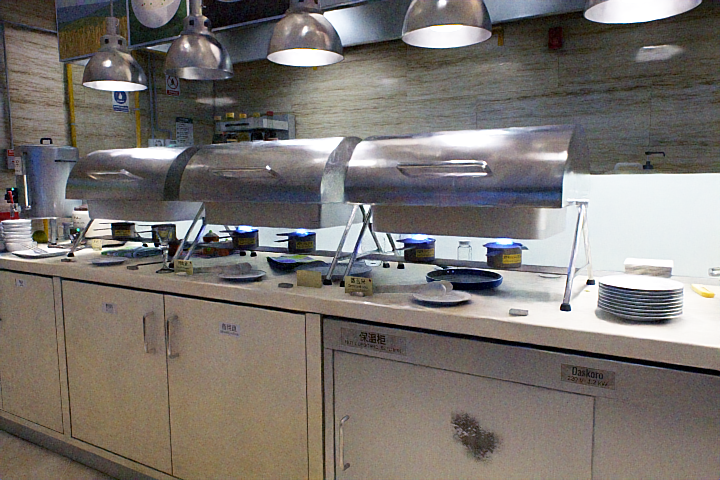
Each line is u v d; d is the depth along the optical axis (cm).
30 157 278.6
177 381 188.9
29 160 278.8
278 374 165.1
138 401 201.0
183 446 190.6
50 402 231.3
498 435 132.1
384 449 149.1
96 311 208.8
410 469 145.6
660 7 150.0
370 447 151.4
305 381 160.0
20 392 243.1
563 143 137.0
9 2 397.9
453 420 137.8
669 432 115.1
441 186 148.4
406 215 159.6
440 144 154.9
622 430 119.7
